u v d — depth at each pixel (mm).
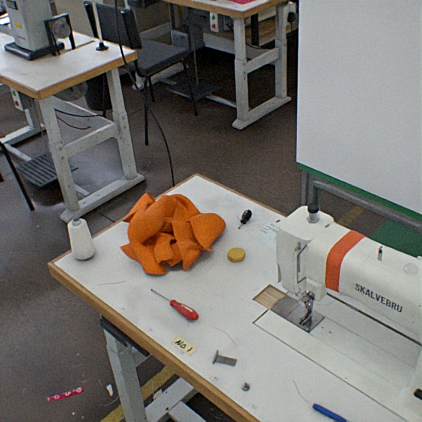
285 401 1102
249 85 4094
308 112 1598
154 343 1243
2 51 2827
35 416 1992
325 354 1186
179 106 3899
